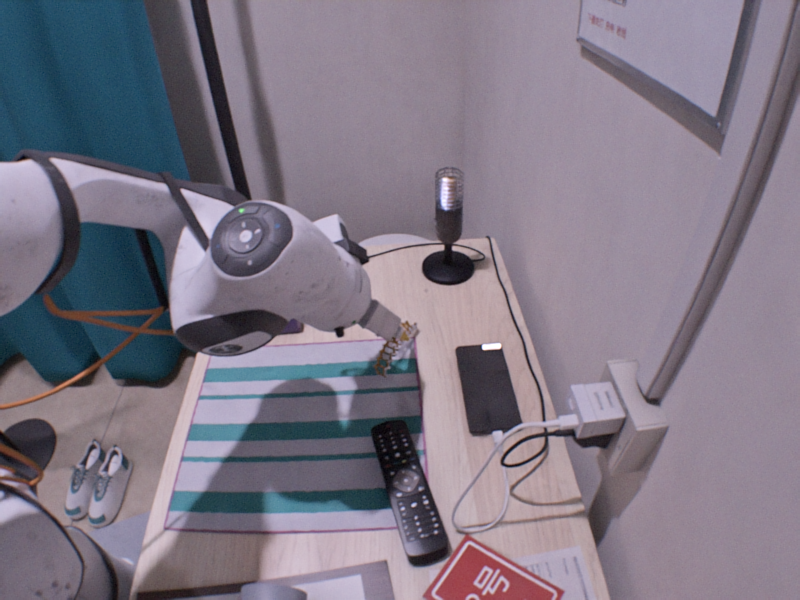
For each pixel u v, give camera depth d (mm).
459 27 1174
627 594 455
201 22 931
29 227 265
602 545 534
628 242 458
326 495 565
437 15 1152
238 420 657
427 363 722
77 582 359
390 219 1571
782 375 249
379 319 558
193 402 687
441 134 1380
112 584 492
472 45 1118
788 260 241
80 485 1282
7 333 1447
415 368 715
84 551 445
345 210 1542
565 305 660
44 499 1308
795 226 233
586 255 572
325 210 1539
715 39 269
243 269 364
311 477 585
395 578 482
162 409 1593
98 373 1735
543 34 625
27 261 265
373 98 1301
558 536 502
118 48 1025
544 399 655
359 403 672
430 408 659
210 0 1094
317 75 1250
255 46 1186
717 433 318
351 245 497
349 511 547
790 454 239
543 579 463
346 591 470
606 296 521
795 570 222
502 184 976
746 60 249
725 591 289
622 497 485
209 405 680
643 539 430
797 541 224
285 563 500
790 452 239
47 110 981
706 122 298
